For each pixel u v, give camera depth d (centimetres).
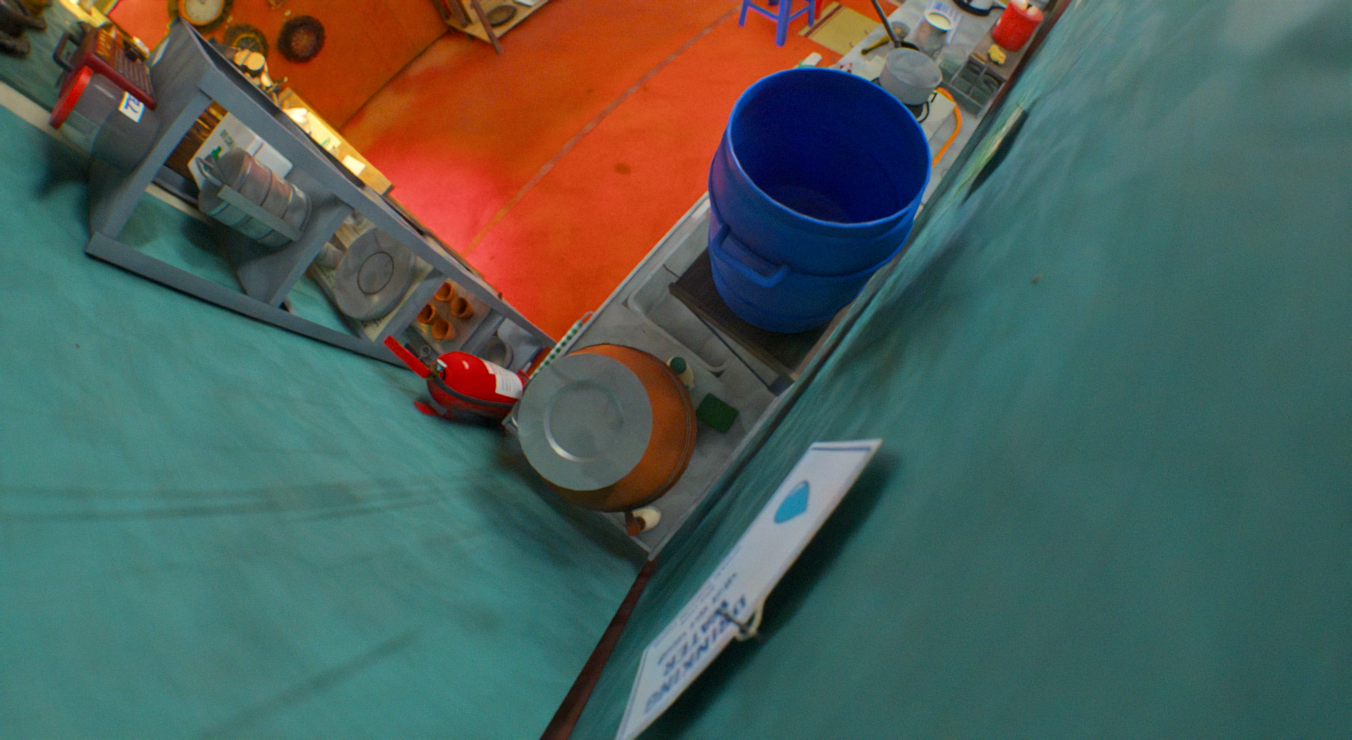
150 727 9.7
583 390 60.2
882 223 42.8
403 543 48.0
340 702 23.3
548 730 40.0
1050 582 8.2
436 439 83.9
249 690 17.8
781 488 35.6
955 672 8.8
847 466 24.5
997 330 21.6
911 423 24.9
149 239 41.1
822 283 52.2
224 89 32.8
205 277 51.1
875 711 10.1
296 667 22.7
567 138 206.3
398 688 29.0
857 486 25.8
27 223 16.9
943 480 16.8
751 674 18.6
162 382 30.1
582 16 227.6
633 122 207.1
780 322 71.2
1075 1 83.6
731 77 212.6
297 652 23.9
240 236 61.6
